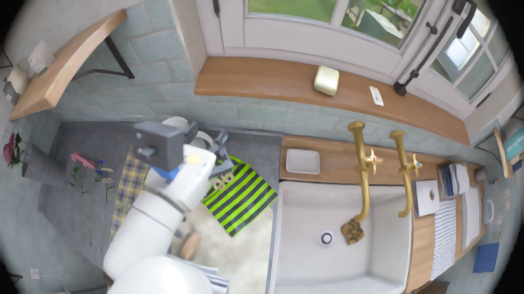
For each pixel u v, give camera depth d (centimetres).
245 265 44.5
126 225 15.8
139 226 16.1
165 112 50.8
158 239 16.9
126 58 29.0
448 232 41.6
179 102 45.8
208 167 25.1
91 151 59.2
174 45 27.6
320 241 74.7
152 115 53.3
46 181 38.6
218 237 47.9
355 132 45.0
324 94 35.9
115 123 57.0
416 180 53.4
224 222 49.7
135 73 34.0
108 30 16.1
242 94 36.6
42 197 42.0
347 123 46.4
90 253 40.1
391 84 39.5
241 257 45.6
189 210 23.1
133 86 38.9
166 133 16.5
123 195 51.9
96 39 14.4
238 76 37.7
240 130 55.2
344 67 39.3
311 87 36.6
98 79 34.0
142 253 14.6
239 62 39.9
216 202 52.1
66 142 61.3
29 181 32.3
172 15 21.2
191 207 22.6
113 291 7.5
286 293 55.0
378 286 46.6
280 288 60.7
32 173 28.0
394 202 62.1
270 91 35.8
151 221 17.2
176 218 20.1
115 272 11.4
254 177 55.5
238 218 50.1
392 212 62.0
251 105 45.2
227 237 48.0
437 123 34.9
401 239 50.6
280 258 71.9
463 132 34.7
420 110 36.3
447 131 33.9
